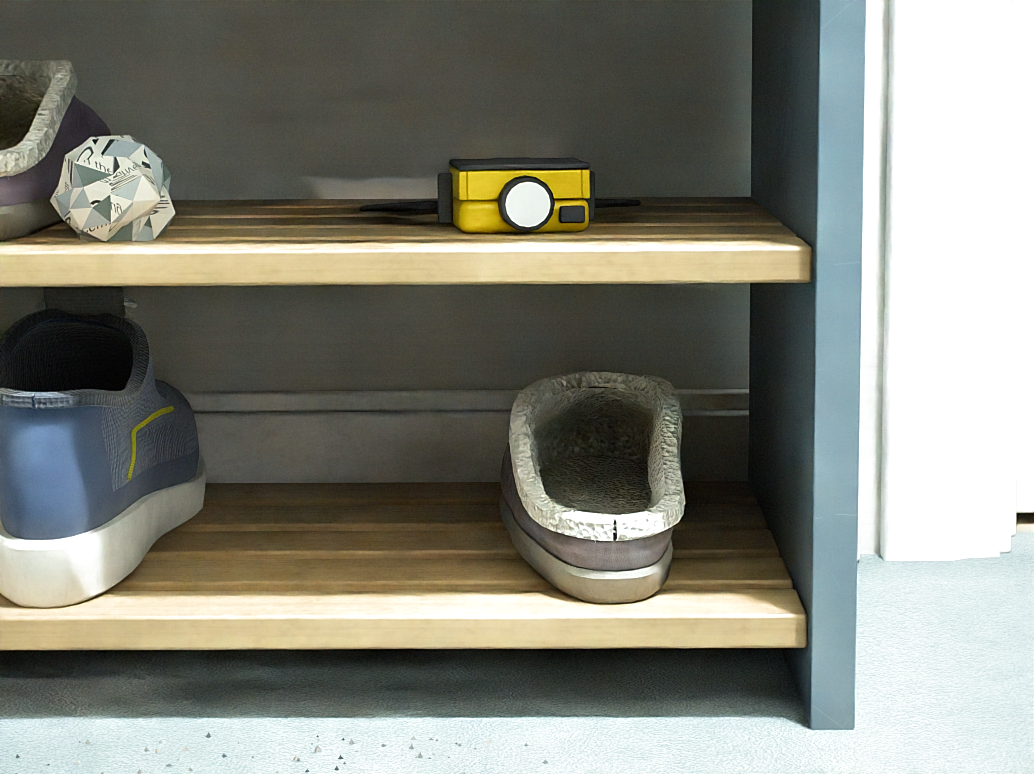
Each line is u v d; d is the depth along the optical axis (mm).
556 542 1080
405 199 1326
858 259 1009
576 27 1346
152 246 1043
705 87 1350
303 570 1138
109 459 1093
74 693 1107
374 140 1358
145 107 1357
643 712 1070
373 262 1024
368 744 1025
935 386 1356
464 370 1378
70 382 1223
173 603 1074
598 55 1348
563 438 1329
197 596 1087
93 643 1052
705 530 1222
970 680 1119
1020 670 1136
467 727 1049
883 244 1362
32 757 1010
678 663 1153
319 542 1200
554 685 1115
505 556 1179
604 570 1063
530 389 1188
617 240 1057
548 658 1163
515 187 1081
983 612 1249
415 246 1034
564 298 1370
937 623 1227
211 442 1371
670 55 1348
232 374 1380
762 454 1274
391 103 1354
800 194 1072
